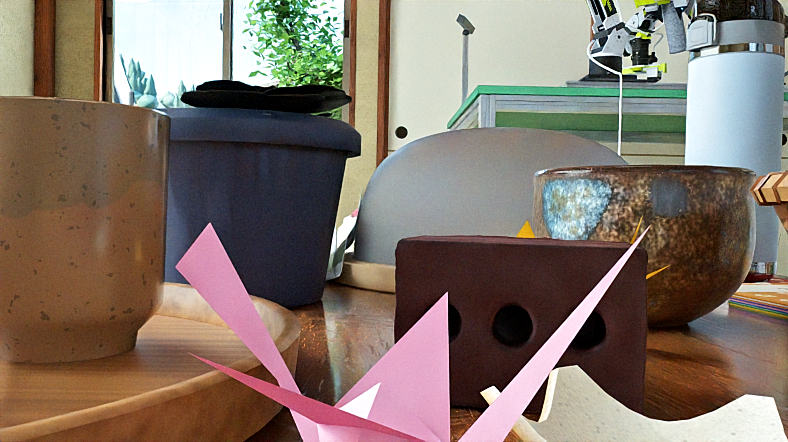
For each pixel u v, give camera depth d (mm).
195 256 149
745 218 350
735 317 413
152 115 243
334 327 356
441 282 217
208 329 300
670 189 338
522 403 113
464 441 119
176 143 390
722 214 341
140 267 241
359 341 320
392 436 121
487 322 214
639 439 164
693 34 623
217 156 388
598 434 162
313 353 293
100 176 227
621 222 343
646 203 340
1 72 2619
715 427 167
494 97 1969
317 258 434
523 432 128
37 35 2863
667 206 337
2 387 201
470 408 216
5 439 114
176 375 218
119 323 238
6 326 223
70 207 223
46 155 219
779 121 606
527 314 223
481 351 214
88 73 2929
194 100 389
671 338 341
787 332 363
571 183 361
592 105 1984
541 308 210
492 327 216
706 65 616
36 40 2863
